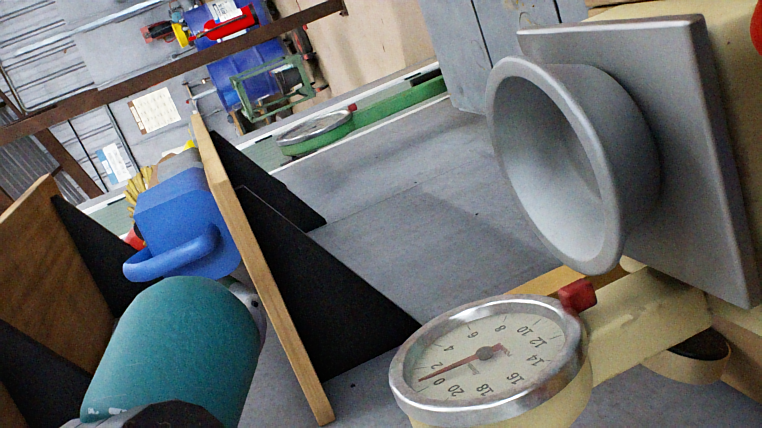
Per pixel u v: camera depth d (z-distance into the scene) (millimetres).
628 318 552
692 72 428
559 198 597
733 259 467
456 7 1692
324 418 960
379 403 966
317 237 1722
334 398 1020
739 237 461
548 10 1303
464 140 2053
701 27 420
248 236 877
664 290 566
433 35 1916
